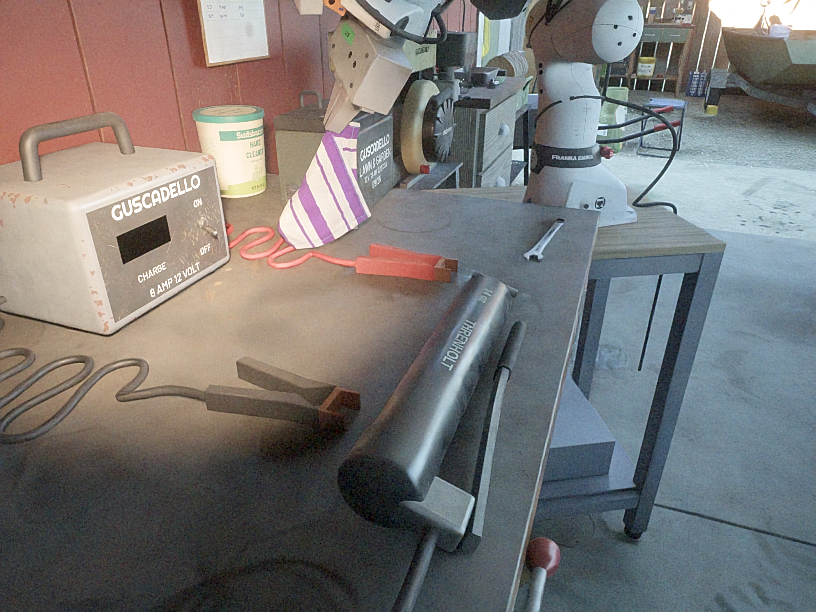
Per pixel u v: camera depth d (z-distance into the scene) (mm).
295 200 810
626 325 2233
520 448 452
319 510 396
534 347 585
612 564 1283
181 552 365
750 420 1729
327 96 1704
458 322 515
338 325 622
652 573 1264
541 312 651
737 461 1574
